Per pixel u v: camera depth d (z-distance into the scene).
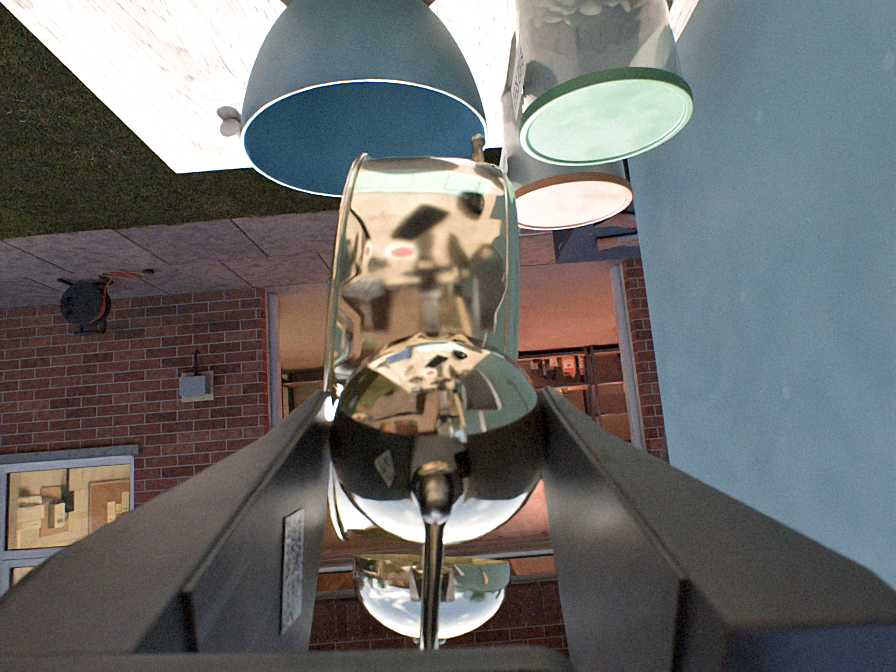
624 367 4.457
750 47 0.432
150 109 0.598
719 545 0.071
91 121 2.126
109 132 2.207
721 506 0.080
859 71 0.323
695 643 0.064
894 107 0.301
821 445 0.387
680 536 0.073
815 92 0.363
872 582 0.064
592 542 0.096
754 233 0.450
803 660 0.058
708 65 0.500
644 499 0.082
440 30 0.422
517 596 3.996
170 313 4.346
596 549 0.094
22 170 2.410
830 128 0.352
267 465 0.093
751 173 0.447
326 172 0.539
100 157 2.380
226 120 0.626
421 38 0.400
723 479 0.537
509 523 8.624
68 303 3.787
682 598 0.066
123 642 0.056
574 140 0.483
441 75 0.398
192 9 0.471
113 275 3.804
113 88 0.560
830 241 0.361
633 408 4.377
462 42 0.539
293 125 0.517
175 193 2.745
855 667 0.059
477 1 0.489
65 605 0.061
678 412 0.634
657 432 4.179
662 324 0.661
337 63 0.377
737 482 0.510
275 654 0.054
